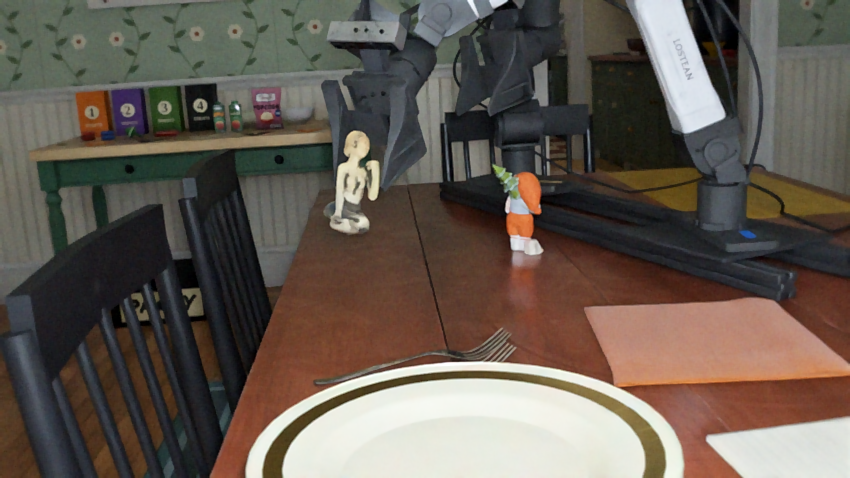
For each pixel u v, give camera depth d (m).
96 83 3.568
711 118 1.007
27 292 0.601
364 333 0.872
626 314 0.873
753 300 0.883
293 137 3.047
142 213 0.897
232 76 3.577
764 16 3.653
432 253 1.197
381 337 0.857
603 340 0.801
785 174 3.837
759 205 1.397
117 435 0.744
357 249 1.246
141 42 3.542
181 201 1.145
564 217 1.253
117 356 0.793
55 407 0.611
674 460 0.479
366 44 0.919
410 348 0.821
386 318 0.917
